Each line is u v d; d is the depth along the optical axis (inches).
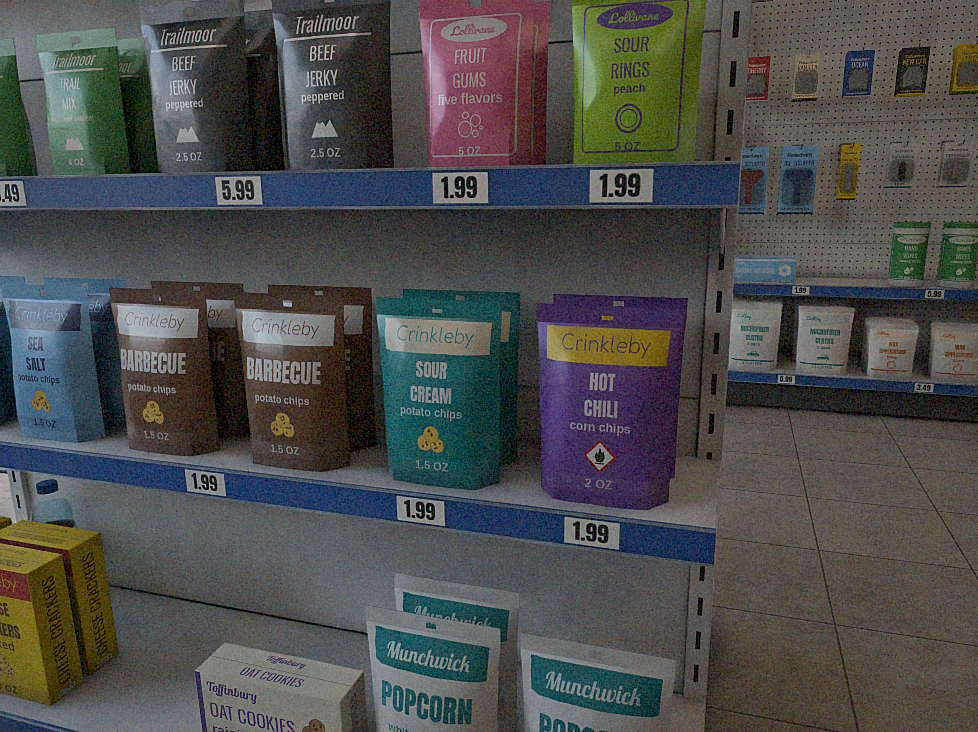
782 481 81.50
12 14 42.88
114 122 34.70
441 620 31.87
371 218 38.91
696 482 33.24
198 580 48.83
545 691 30.43
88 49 34.56
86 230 44.90
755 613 56.79
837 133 108.17
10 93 36.23
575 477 31.06
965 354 98.12
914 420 101.30
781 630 54.60
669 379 29.80
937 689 48.08
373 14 29.95
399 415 33.08
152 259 43.89
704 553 28.73
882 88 105.13
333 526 44.39
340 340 34.24
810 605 57.75
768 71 103.47
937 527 70.29
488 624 34.19
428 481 33.25
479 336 31.81
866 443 92.79
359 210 39.02
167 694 40.36
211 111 32.36
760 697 47.57
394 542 43.29
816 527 70.64
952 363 98.73
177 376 36.57
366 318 36.74
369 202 29.62
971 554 65.18
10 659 39.65
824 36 105.82
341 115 30.46
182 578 49.23
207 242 42.42
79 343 38.79
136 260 44.27
